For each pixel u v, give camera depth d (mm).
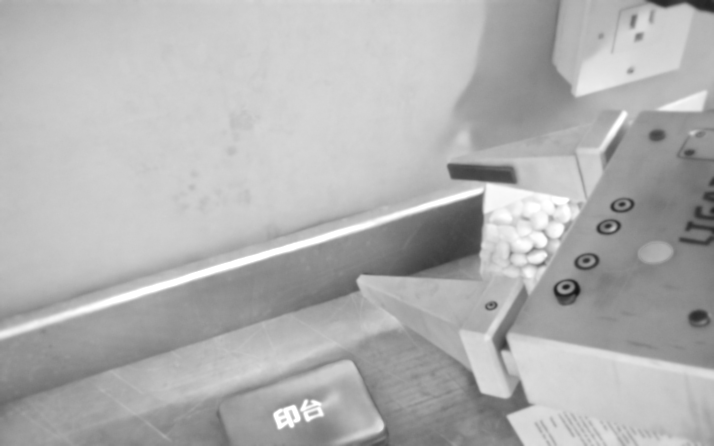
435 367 568
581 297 283
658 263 284
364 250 590
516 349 283
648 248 291
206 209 544
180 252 559
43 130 467
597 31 521
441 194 594
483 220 616
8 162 471
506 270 501
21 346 529
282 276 576
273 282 577
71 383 565
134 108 479
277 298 588
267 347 582
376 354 576
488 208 476
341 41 501
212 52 475
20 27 426
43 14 426
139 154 499
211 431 538
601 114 364
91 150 486
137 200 520
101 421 545
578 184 363
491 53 550
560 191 370
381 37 510
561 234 505
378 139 561
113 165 498
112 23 442
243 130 516
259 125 518
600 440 527
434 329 317
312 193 569
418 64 533
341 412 528
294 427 521
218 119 504
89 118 472
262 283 573
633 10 520
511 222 502
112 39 448
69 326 534
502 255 494
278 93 508
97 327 543
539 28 551
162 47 461
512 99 582
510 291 298
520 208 499
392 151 572
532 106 594
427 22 516
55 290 541
